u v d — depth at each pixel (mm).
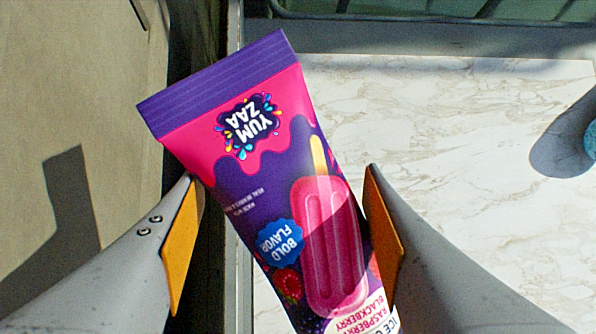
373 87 479
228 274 334
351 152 459
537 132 486
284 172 145
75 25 211
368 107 473
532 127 486
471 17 703
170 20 436
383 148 464
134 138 310
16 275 158
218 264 874
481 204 459
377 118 471
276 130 148
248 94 153
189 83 150
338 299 151
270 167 145
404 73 487
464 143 474
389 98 478
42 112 179
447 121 478
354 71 482
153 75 367
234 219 150
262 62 155
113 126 266
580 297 445
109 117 259
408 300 111
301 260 147
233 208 147
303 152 148
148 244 114
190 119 150
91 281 99
